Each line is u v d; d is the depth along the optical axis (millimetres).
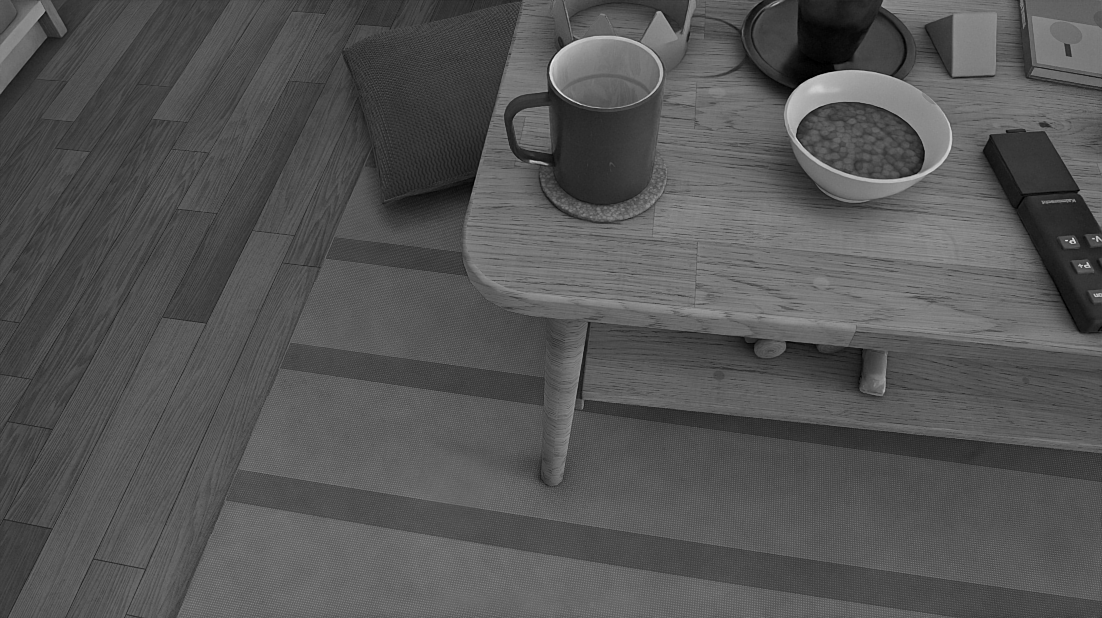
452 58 1197
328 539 914
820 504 920
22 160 1293
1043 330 554
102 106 1362
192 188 1243
